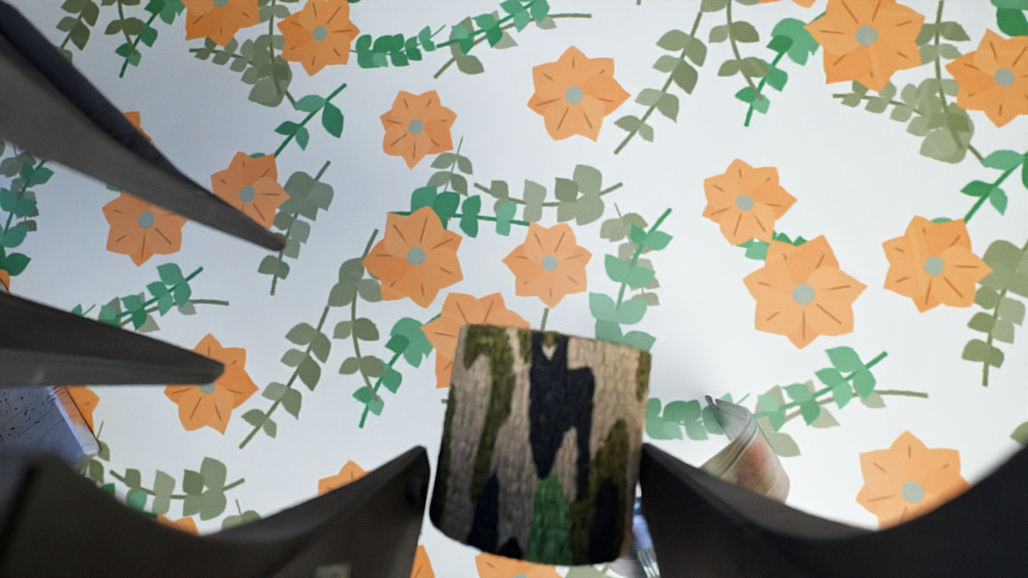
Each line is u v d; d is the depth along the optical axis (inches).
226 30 15.06
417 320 13.59
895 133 12.81
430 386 13.38
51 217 15.04
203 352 14.13
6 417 14.03
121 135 4.77
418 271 13.72
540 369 4.84
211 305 14.24
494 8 14.25
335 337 13.78
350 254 13.97
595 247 13.30
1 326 3.92
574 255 13.33
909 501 11.95
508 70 14.03
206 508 13.68
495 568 12.76
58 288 14.79
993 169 12.48
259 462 13.65
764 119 13.18
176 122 14.93
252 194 14.45
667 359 12.83
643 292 13.06
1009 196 12.38
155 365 4.36
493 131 13.90
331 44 14.66
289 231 14.22
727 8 13.57
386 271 13.82
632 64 13.68
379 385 13.52
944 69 12.84
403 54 14.40
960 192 12.51
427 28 14.40
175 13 15.30
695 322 12.85
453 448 5.13
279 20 14.91
